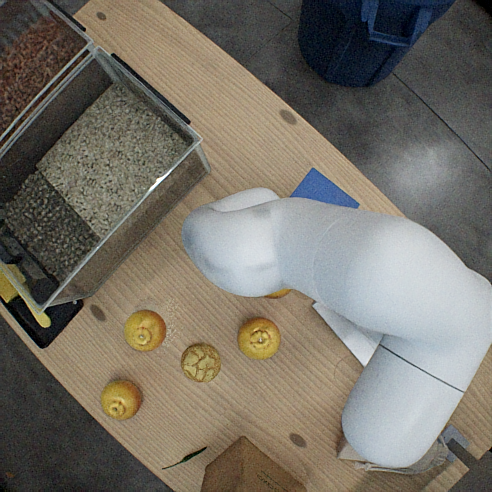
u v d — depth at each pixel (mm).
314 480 673
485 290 231
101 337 700
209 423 686
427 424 227
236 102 716
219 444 683
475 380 673
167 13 731
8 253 481
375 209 697
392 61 1277
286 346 689
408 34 989
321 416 680
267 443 680
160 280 702
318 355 687
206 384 690
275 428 682
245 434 683
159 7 732
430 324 208
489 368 673
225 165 710
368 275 204
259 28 1589
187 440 685
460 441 664
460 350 226
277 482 606
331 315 677
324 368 685
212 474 627
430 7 888
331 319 676
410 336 219
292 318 692
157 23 730
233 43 1588
